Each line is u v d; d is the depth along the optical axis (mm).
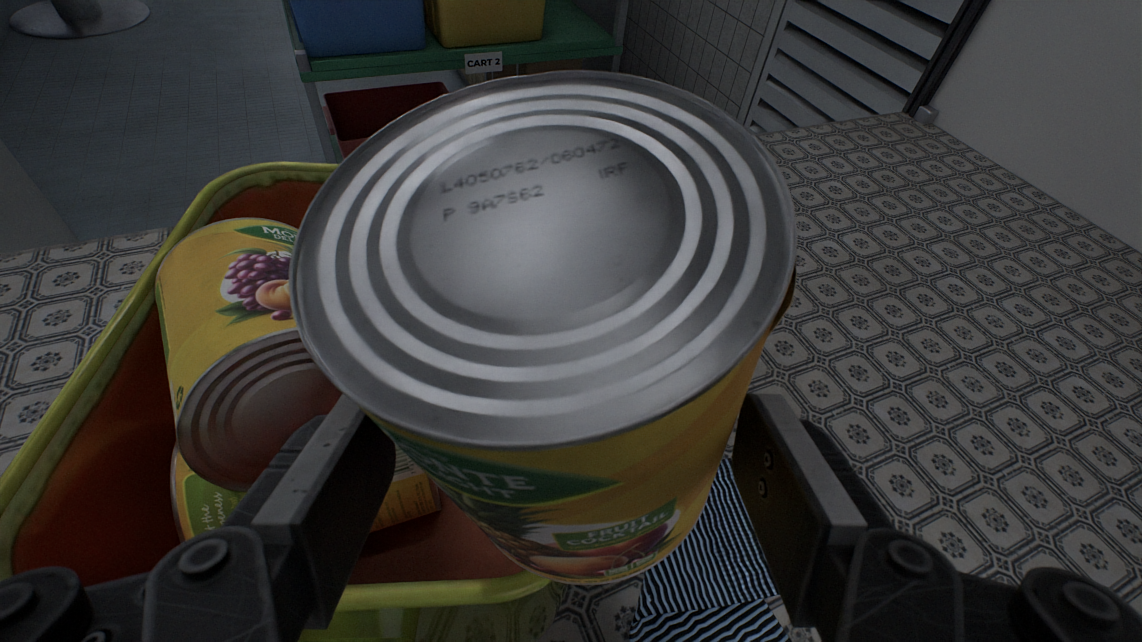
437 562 284
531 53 1431
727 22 1611
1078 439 391
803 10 1359
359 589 165
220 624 59
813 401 390
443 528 296
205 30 2582
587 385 65
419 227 82
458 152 93
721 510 323
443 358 69
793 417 100
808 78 1400
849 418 383
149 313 239
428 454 71
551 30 1555
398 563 281
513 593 169
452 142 94
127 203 1699
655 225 79
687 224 79
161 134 1969
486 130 95
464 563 285
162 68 2295
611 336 68
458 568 283
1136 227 564
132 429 228
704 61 1748
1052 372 434
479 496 83
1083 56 569
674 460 79
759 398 105
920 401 400
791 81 1448
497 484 74
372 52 1331
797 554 84
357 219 85
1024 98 626
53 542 190
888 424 383
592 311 71
